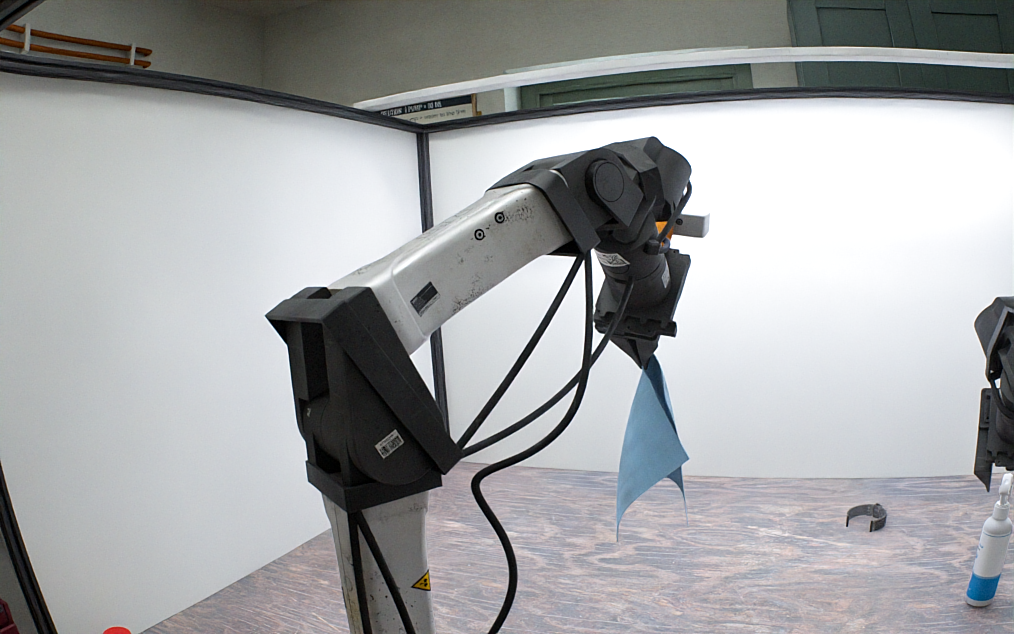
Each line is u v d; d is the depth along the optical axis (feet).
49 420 2.142
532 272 4.631
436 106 7.471
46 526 2.054
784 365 4.089
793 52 3.035
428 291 1.418
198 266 2.948
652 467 2.277
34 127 1.998
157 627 2.497
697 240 4.184
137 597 2.453
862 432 3.945
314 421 1.407
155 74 2.512
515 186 1.599
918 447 3.805
